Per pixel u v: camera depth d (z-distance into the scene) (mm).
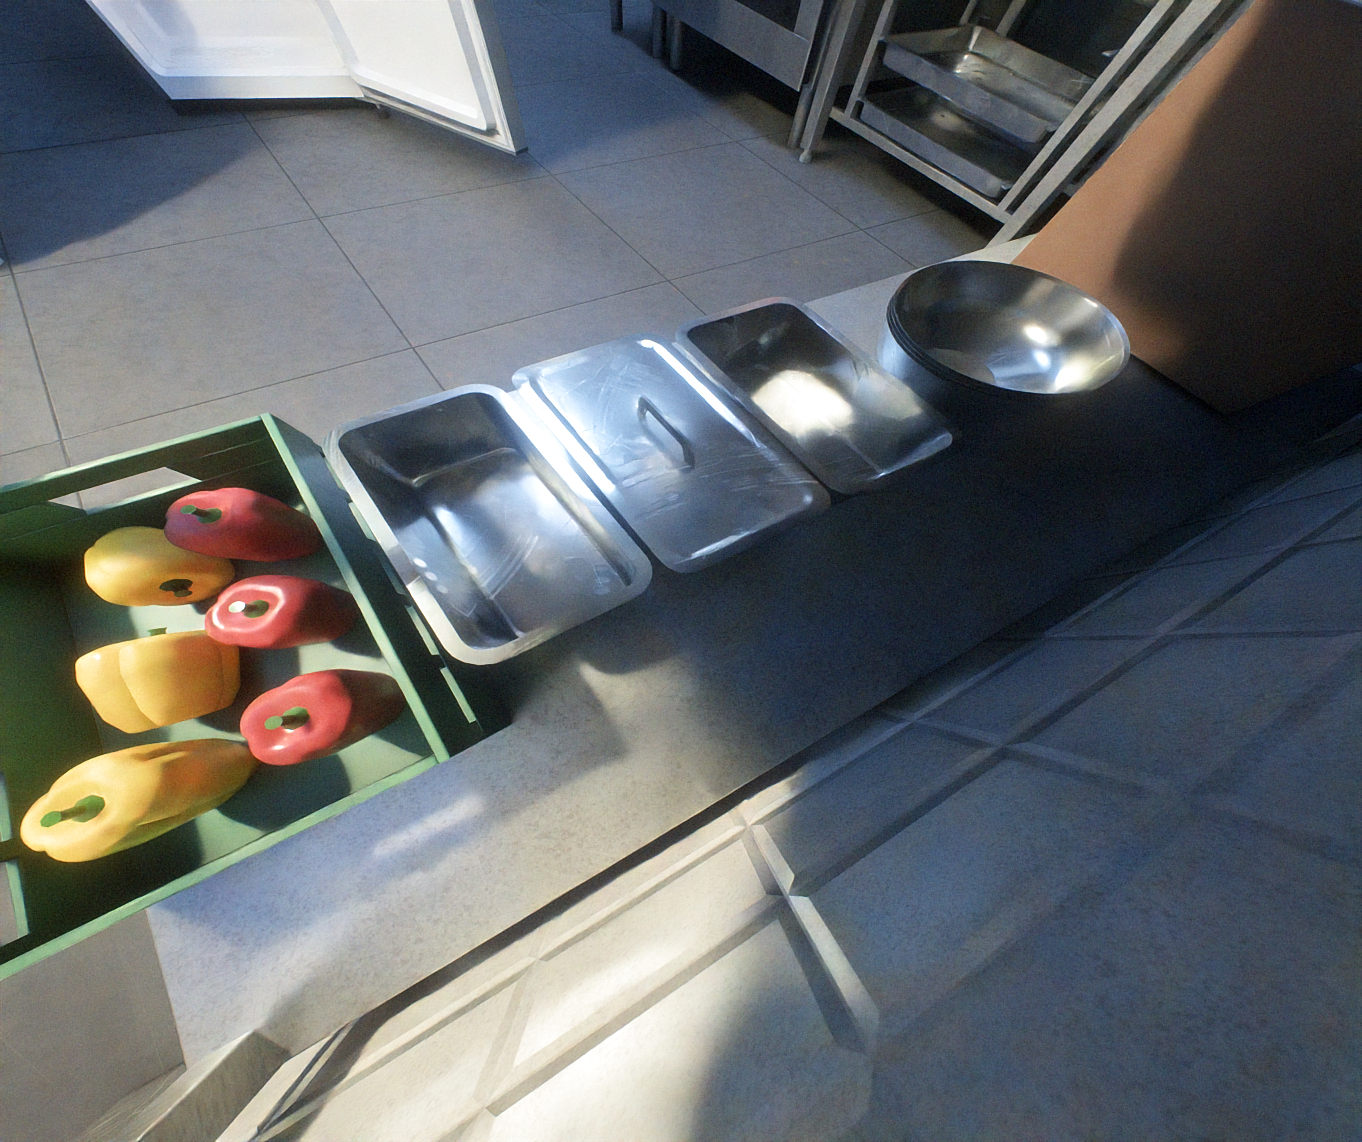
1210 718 223
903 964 174
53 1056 392
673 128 1163
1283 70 388
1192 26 576
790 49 958
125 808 239
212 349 745
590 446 360
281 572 385
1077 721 271
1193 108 437
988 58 942
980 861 204
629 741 357
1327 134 389
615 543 333
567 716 362
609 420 373
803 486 356
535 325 819
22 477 624
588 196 1006
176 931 291
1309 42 372
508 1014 256
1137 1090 112
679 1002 207
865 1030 157
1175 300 527
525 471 458
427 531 387
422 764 241
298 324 781
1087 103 710
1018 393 417
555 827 329
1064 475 505
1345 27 357
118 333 746
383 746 334
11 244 818
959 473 496
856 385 449
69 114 1007
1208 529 499
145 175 931
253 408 699
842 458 493
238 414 693
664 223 981
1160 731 230
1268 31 383
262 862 309
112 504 343
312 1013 279
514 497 444
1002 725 307
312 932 295
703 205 1021
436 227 922
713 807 400
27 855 258
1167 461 524
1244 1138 98
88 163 936
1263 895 140
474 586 390
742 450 369
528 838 325
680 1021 196
